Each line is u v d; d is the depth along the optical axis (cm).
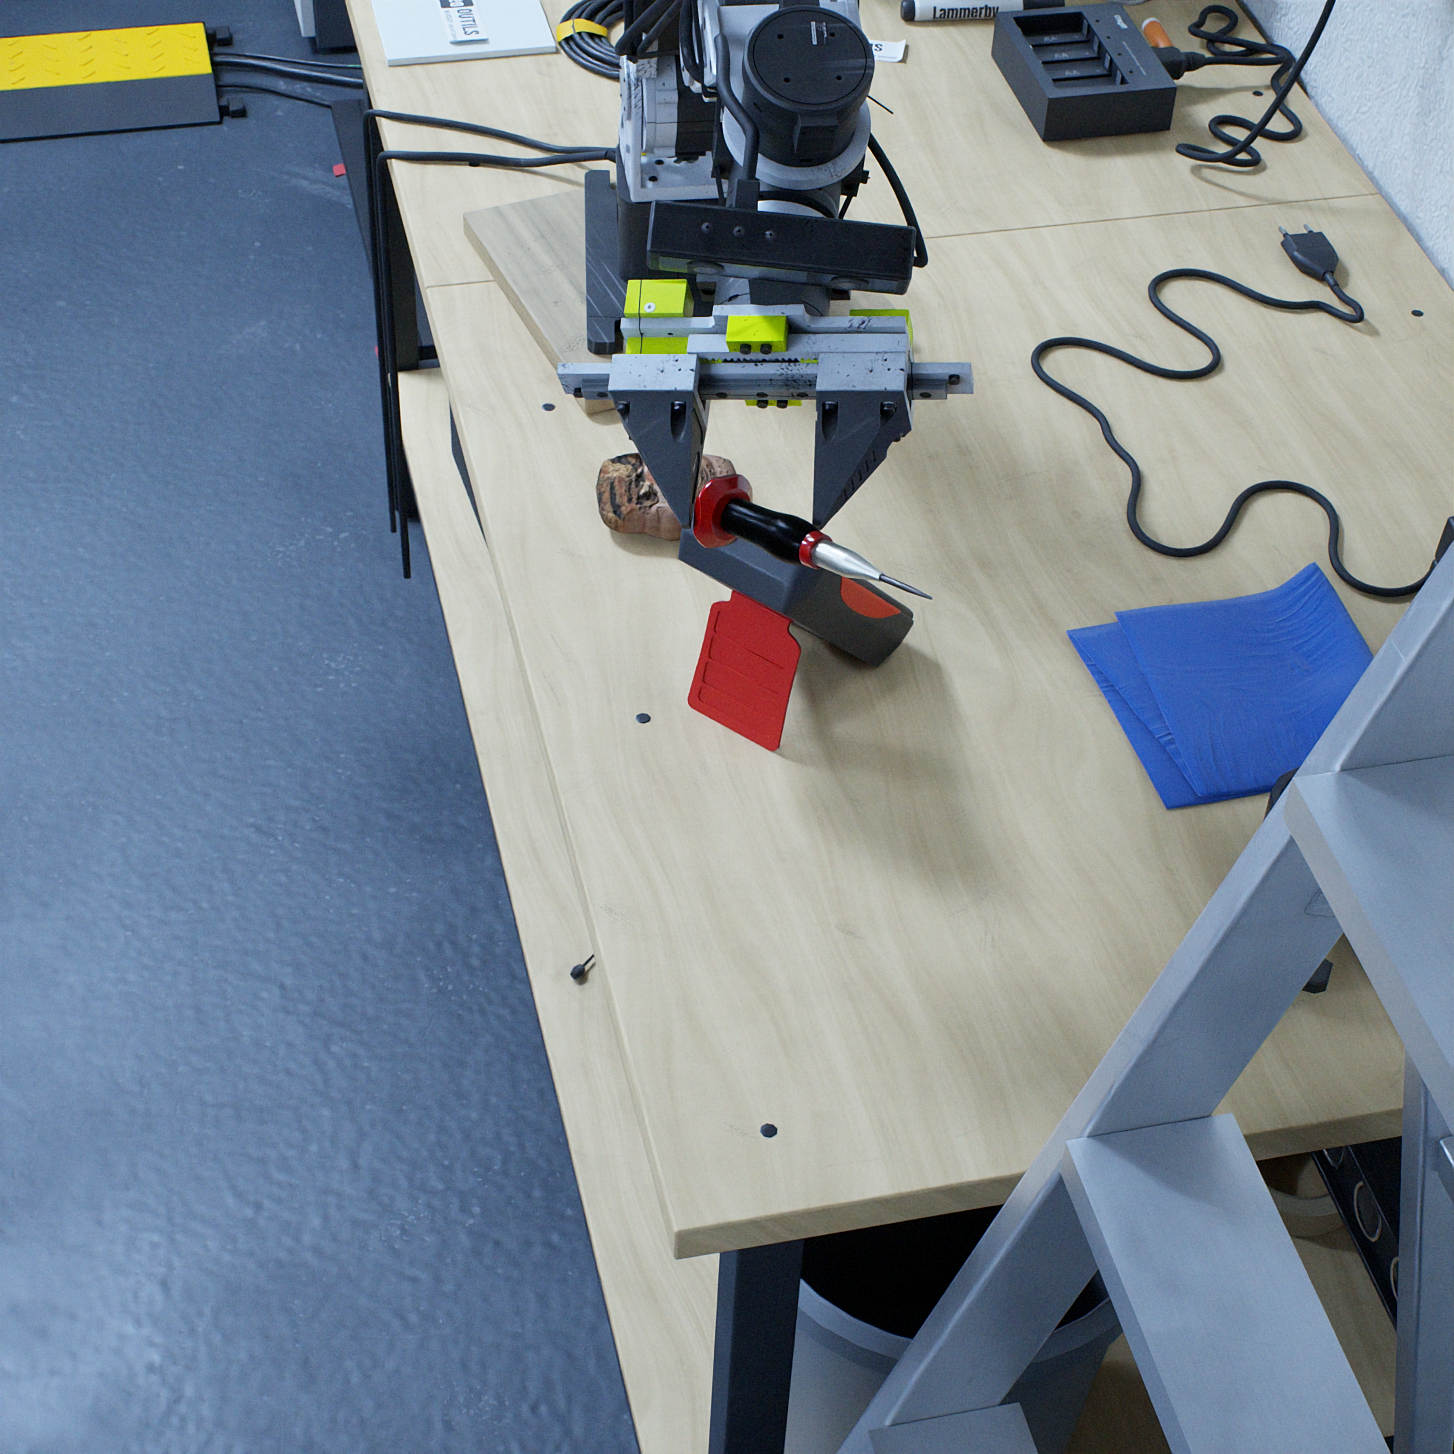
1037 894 140.1
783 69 123.2
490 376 171.9
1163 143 196.1
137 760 258.1
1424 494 166.4
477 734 233.7
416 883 247.6
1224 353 176.8
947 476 166.0
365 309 315.0
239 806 254.0
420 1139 225.9
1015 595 157.8
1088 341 176.3
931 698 150.9
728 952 136.3
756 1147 127.3
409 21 204.1
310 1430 205.1
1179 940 138.1
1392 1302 186.5
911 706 150.4
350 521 286.0
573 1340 211.9
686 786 145.0
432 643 272.1
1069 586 158.6
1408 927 98.7
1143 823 144.2
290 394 302.2
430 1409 206.9
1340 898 101.3
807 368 127.5
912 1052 131.9
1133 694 150.8
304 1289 214.5
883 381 125.4
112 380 302.9
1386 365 176.5
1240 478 166.9
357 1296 214.2
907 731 148.9
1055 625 156.0
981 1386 131.9
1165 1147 118.3
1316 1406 108.8
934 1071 131.1
